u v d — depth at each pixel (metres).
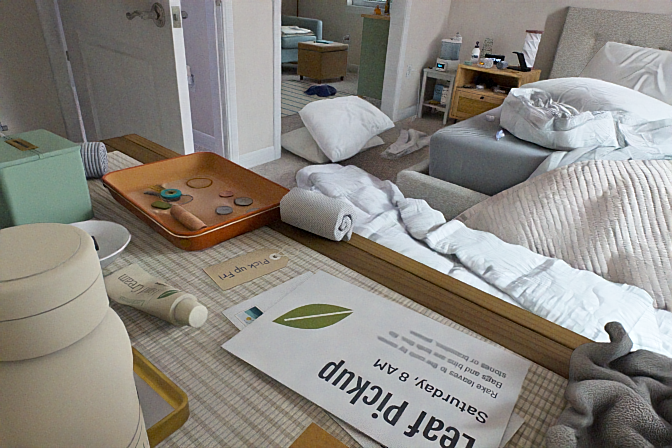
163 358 0.357
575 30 3.306
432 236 1.759
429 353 0.375
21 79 1.696
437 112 4.265
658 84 2.355
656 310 1.549
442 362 0.367
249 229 0.529
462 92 3.524
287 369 0.349
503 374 0.360
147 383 0.328
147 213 0.498
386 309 0.421
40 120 1.793
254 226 0.533
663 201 1.566
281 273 0.469
